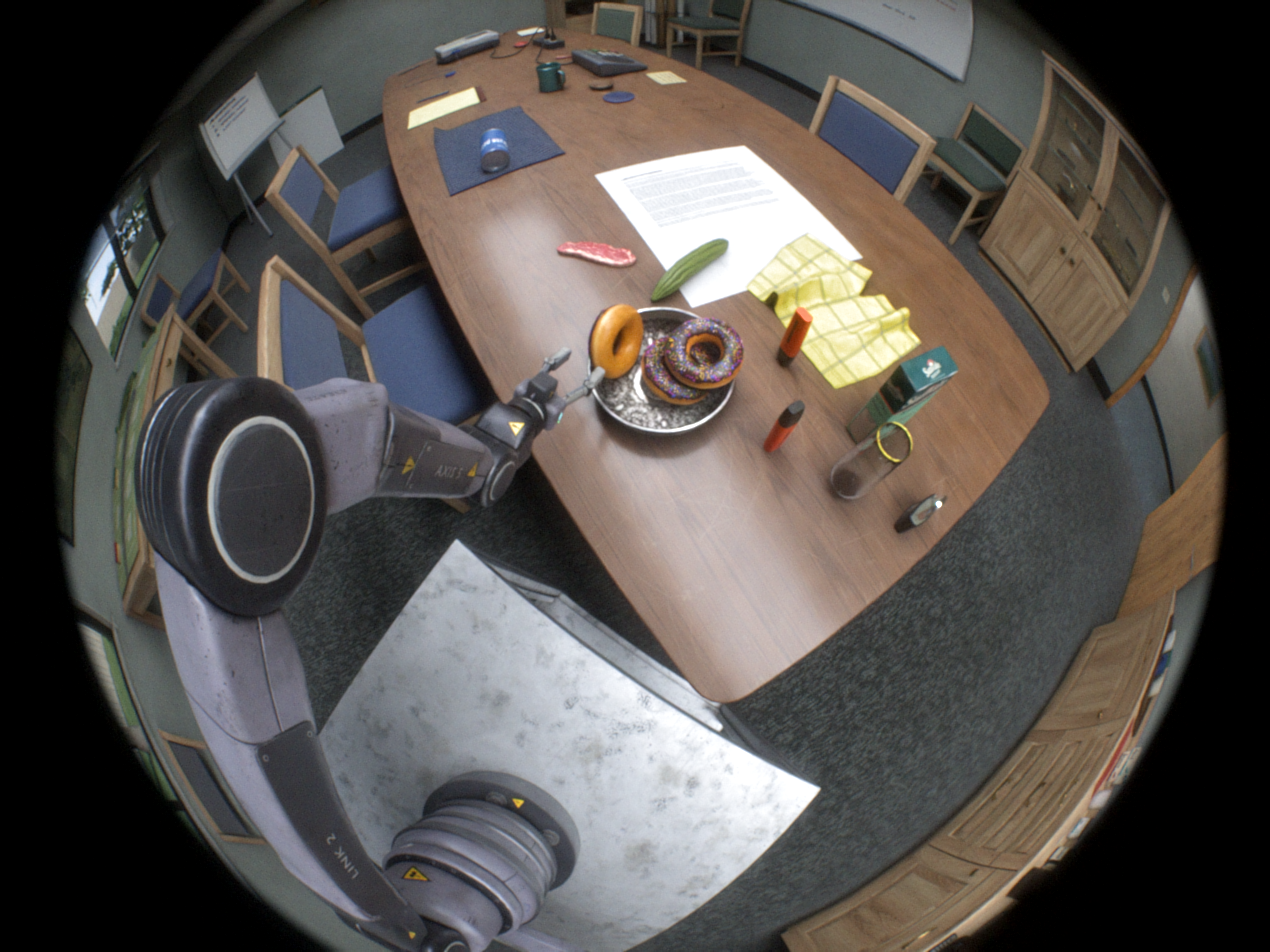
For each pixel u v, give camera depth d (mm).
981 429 602
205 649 71
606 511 567
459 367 952
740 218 770
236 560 88
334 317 923
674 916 334
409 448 225
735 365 556
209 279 1265
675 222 763
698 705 981
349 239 1222
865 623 1174
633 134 904
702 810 414
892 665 1117
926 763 964
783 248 718
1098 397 1476
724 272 713
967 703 1030
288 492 115
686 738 454
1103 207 641
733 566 538
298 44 980
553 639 502
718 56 2812
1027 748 778
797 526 555
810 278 666
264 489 102
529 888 242
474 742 449
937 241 776
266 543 102
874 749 1015
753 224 763
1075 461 1338
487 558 635
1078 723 561
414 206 828
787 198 801
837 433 602
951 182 1915
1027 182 1134
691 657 498
